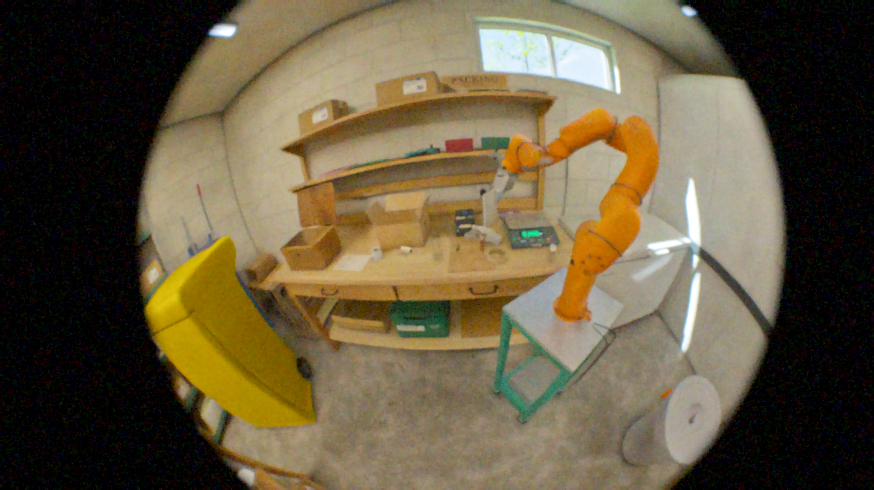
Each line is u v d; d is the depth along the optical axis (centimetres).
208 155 74.1
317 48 76.9
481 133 123.2
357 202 146.3
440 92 99.8
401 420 91.2
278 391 60.1
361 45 84.0
